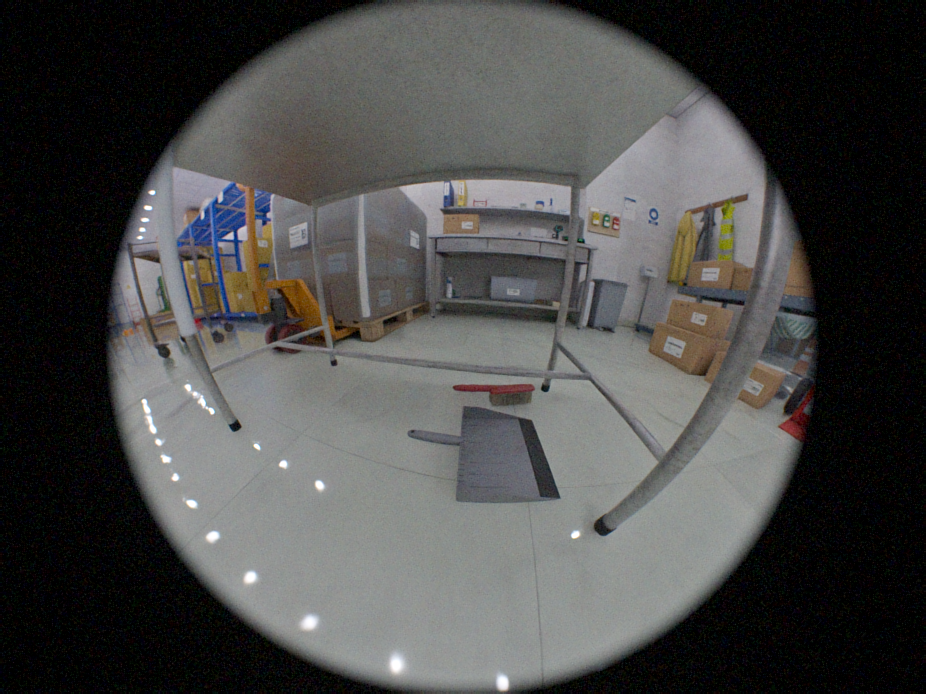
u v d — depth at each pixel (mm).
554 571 155
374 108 187
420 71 129
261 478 232
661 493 223
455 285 2278
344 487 273
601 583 123
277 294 756
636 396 571
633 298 1931
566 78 119
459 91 168
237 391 466
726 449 248
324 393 556
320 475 284
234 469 222
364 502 254
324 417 448
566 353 481
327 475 288
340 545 175
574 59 88
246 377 564
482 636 88
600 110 155
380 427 446
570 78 117
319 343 1030
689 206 1177
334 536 186
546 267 2023
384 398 569
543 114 198
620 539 173
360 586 130
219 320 1871
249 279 1466
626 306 1988
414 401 567
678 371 758
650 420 436
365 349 971
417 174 439
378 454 364
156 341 493
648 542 152
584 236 1643
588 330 1640
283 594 86
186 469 162
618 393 601
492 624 101
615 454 346
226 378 525
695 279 1005
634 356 989
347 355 422
